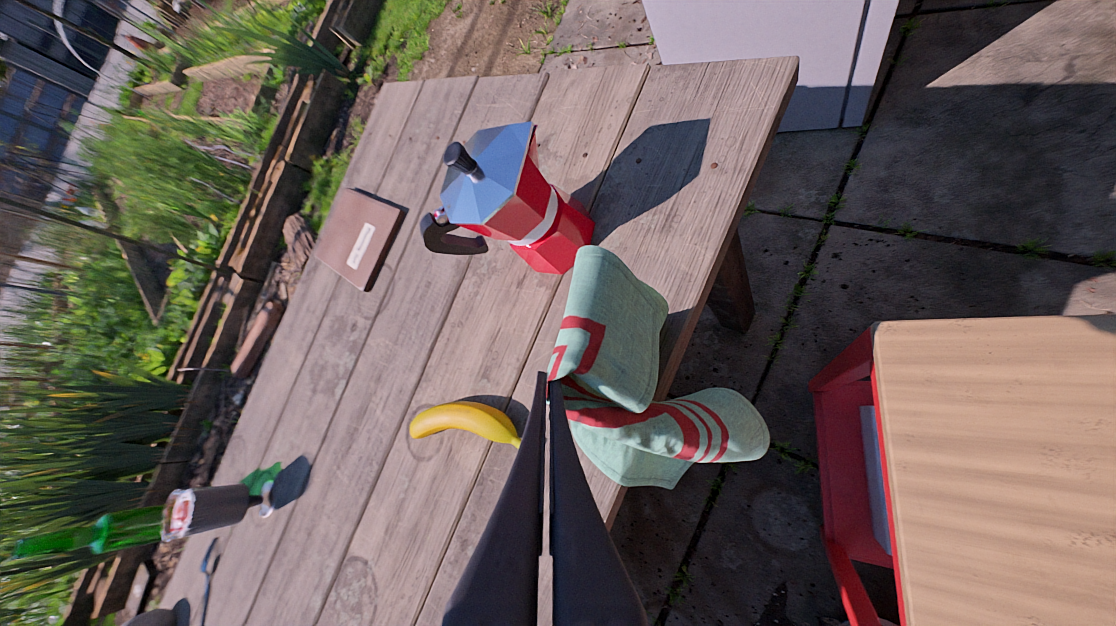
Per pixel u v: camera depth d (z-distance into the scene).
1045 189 0.770
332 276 0.686
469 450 0.427
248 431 0.720
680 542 0.970
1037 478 0.227
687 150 0.369
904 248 0.868
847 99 0.911
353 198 0.687
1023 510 0.227
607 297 0.194
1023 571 0.222
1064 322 0.235
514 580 0.084
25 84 9.822
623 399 0.190
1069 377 0.229
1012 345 0.245
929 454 0.253
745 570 0.886
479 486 0.408
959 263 0.813
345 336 0.617
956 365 0.256
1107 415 0.219
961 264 0.811
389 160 0.675
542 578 0.347
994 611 0.224
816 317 0.927
